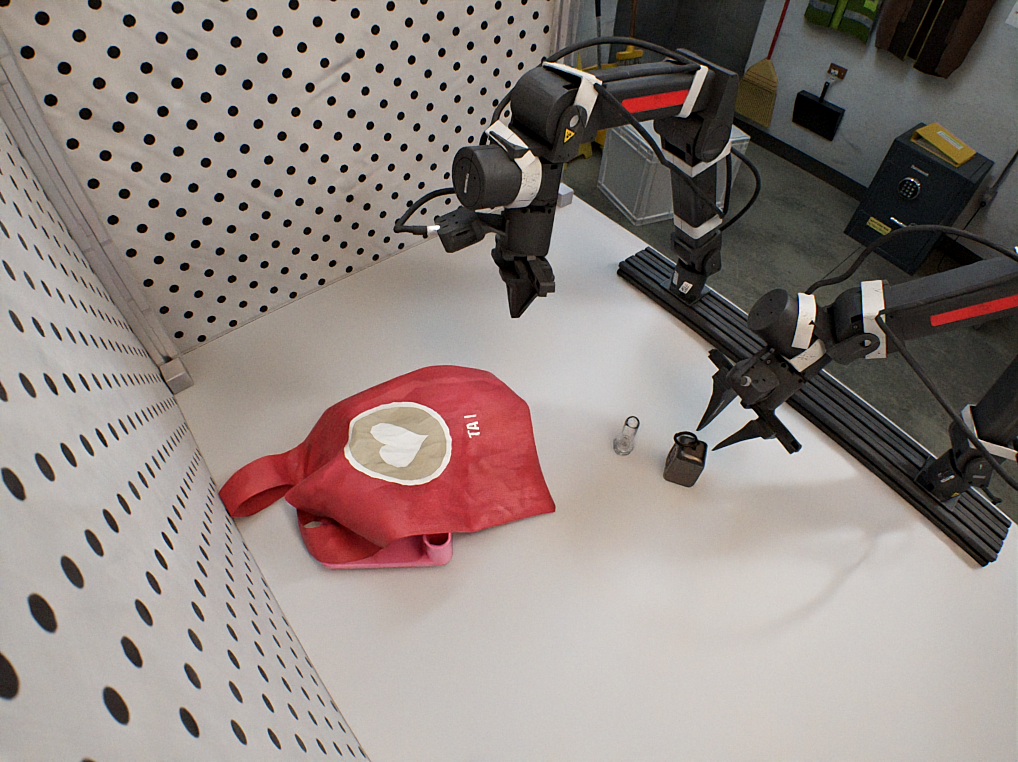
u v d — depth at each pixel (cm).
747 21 291.7
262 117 71.3
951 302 49.2
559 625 62.8
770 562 68.3
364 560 65.6
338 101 77.2
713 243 84.5
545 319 95.5
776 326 59.1
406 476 64.1
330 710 51.4
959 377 208.3
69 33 49.7
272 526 69.1
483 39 86.0
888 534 70.9
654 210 259.8
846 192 298.0
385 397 73.8
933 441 186.5
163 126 63.3
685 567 67.8
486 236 110.2
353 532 66.8
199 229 75.6
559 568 67.3
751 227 268.4
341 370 86.4
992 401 58.7
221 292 84.9
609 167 268.3
